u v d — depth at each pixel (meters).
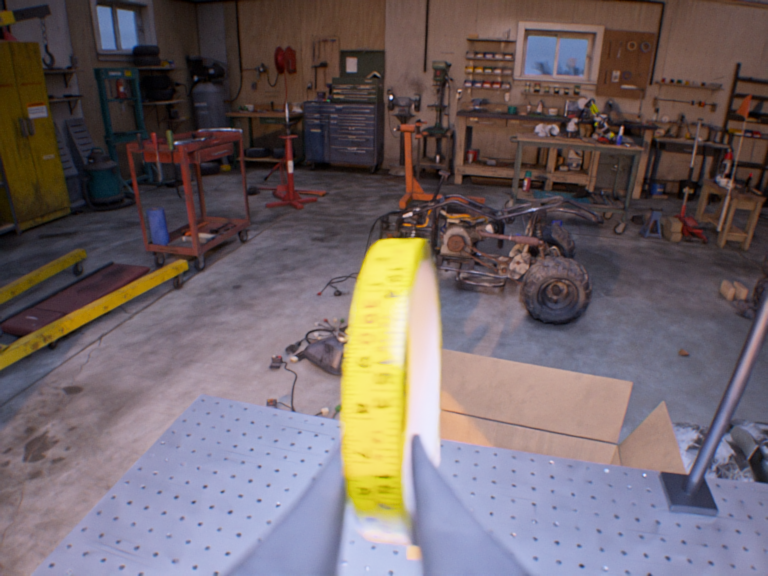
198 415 0.676
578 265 2.439
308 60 6.396
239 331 2.432
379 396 0.098
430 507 0.090
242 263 3.311
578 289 2.409
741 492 0.547
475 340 2.405
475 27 5.765
